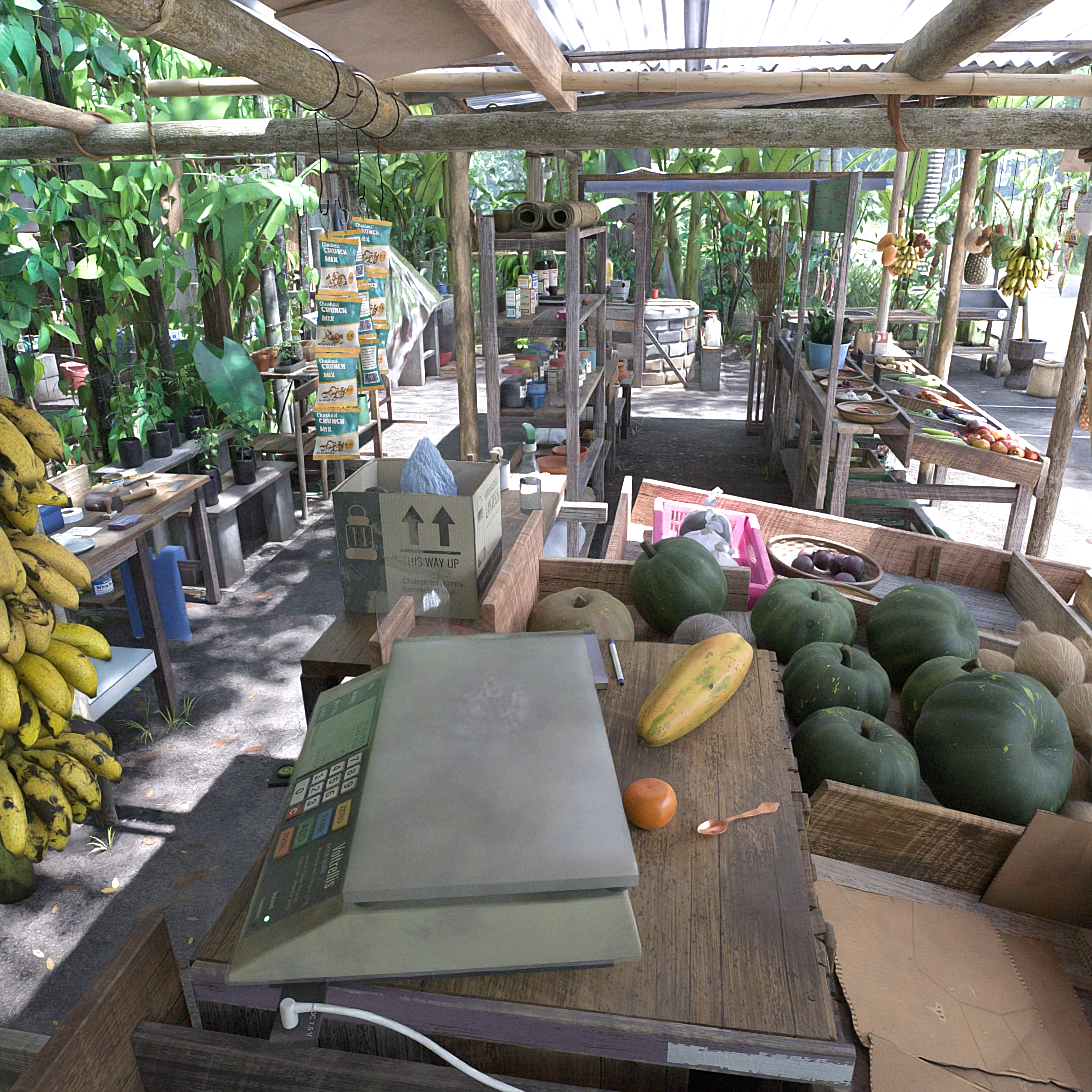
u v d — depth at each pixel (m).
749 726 1.128
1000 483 5.609
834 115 1.563
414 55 1.428
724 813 0.967
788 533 2.424
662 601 1.583
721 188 6.449
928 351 8.876
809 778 1.158
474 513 1.550
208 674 3.405
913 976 0.957
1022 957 1.035
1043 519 3.423
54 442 0.720
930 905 1.075
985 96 4.277
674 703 1.070
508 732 0.887
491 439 3.641
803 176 6.334
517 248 3.355
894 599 1.586
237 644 3.639
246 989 0.772
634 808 0.917
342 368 1.522
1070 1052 0.918
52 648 0.773
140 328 4.912
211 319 5.462
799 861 0.894
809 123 1.569
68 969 2.068
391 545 1.595
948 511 5.103
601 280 4.460
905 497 3.481
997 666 1.573
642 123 1.613
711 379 8.396
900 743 1.175
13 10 2.891
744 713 1.157
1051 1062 0.893
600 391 4.677
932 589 1.565
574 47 1.682
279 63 1.175
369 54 1.386
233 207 5.206
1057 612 2.040
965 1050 0.880
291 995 0.711
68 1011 1.956
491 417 3.605
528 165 4.858
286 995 0.711
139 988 0.766
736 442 6.630
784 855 0.902
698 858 0.900
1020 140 1.531
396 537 1.587
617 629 1.470
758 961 0.775
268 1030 0.819
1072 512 5.071
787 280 10.481
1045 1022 0.948
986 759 1.158
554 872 0.699
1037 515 3.439
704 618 1.487
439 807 0.777
